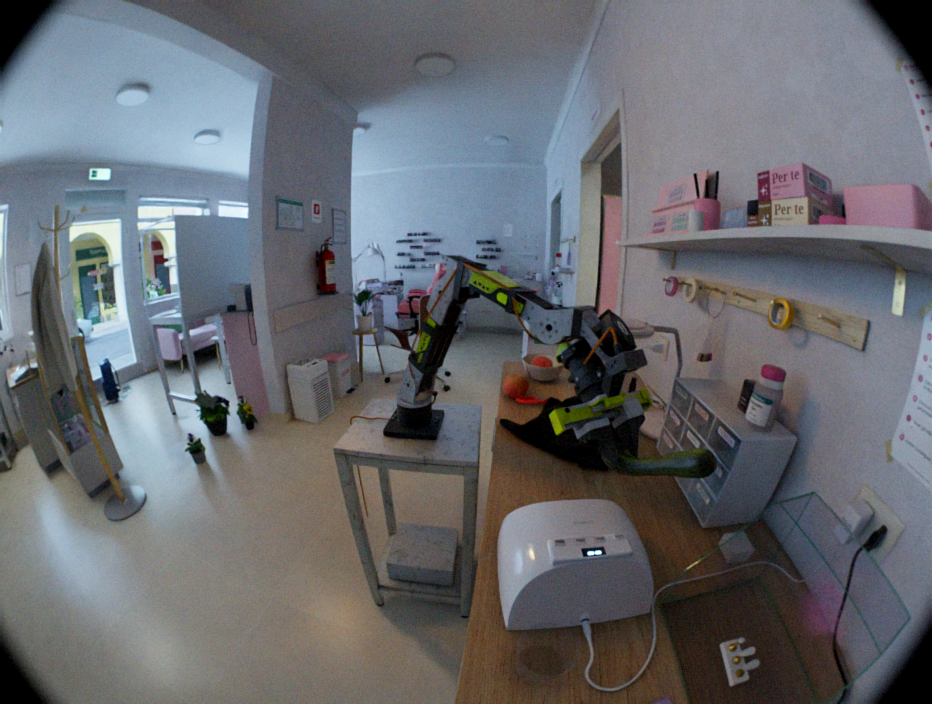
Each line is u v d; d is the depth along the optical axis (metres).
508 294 0.526
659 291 1.055
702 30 0.415
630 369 0.389
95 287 2.172
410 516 1.458
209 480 1.501
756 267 0.510
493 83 2.216
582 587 0.321
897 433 0.139
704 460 0.305
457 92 2.411
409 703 0.598
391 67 1.911
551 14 1.195
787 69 0.221
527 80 2.113
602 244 2.439
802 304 0.365
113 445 1.240
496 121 3.084
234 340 2.182
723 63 0.408
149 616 0.587
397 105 2.646
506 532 0.428
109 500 1.043
